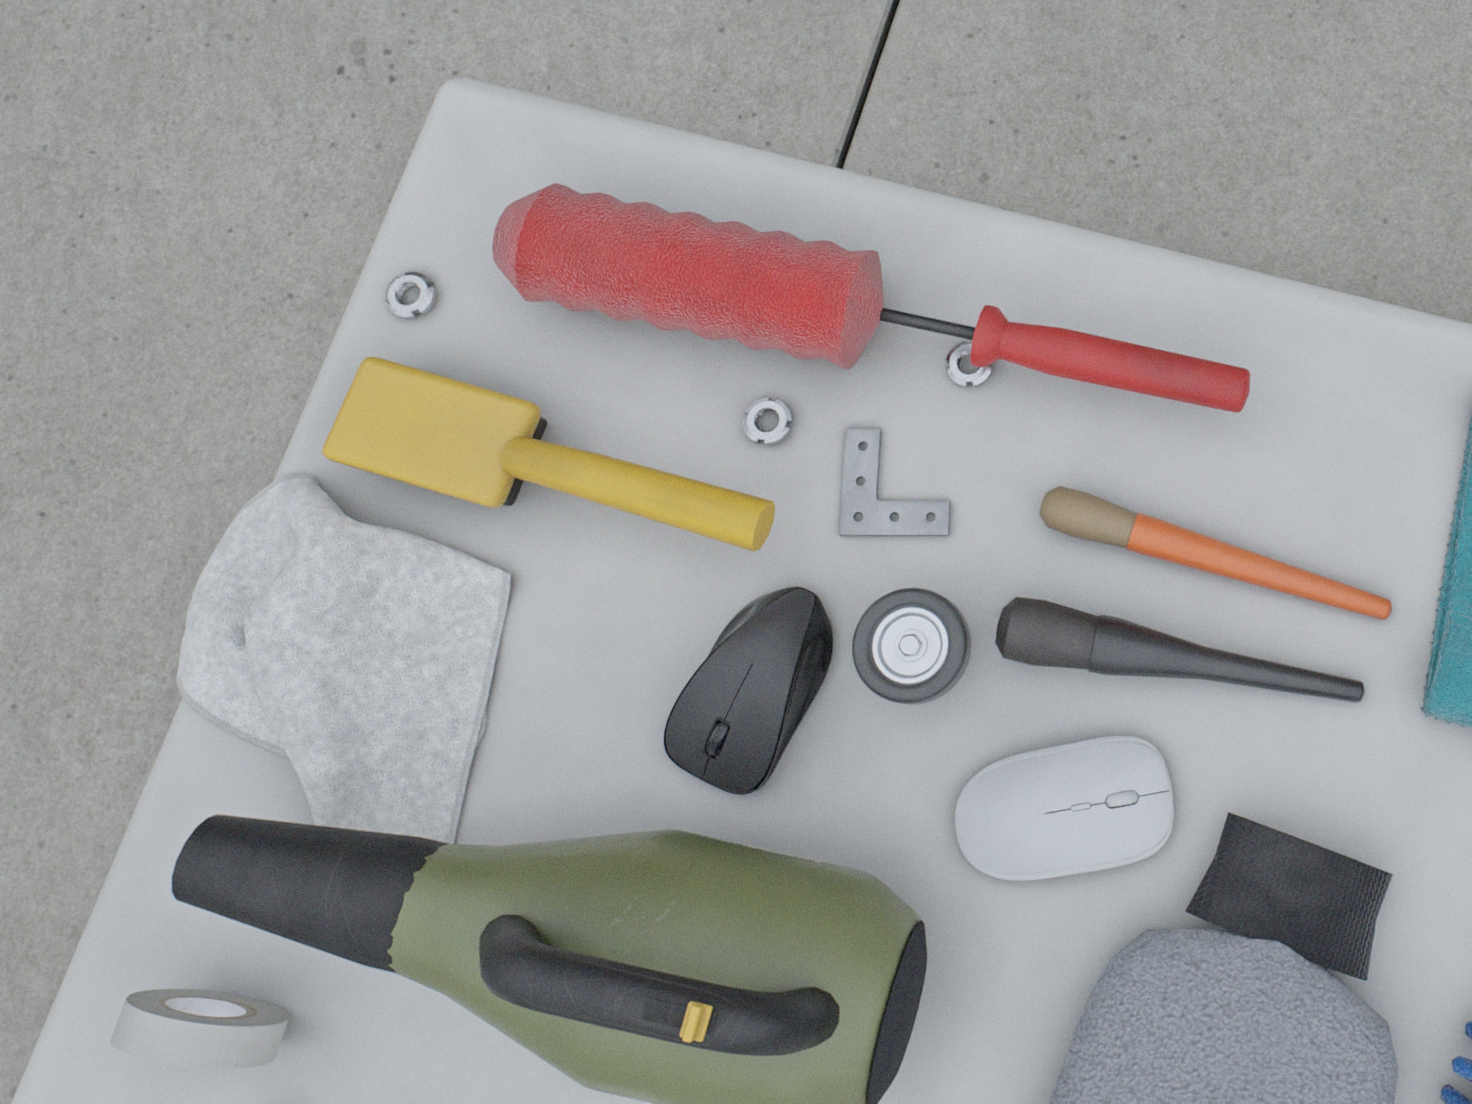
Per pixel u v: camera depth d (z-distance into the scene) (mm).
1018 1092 874
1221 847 892
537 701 921
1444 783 925
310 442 957
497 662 927
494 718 918
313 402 965
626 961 775
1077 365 939
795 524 953
